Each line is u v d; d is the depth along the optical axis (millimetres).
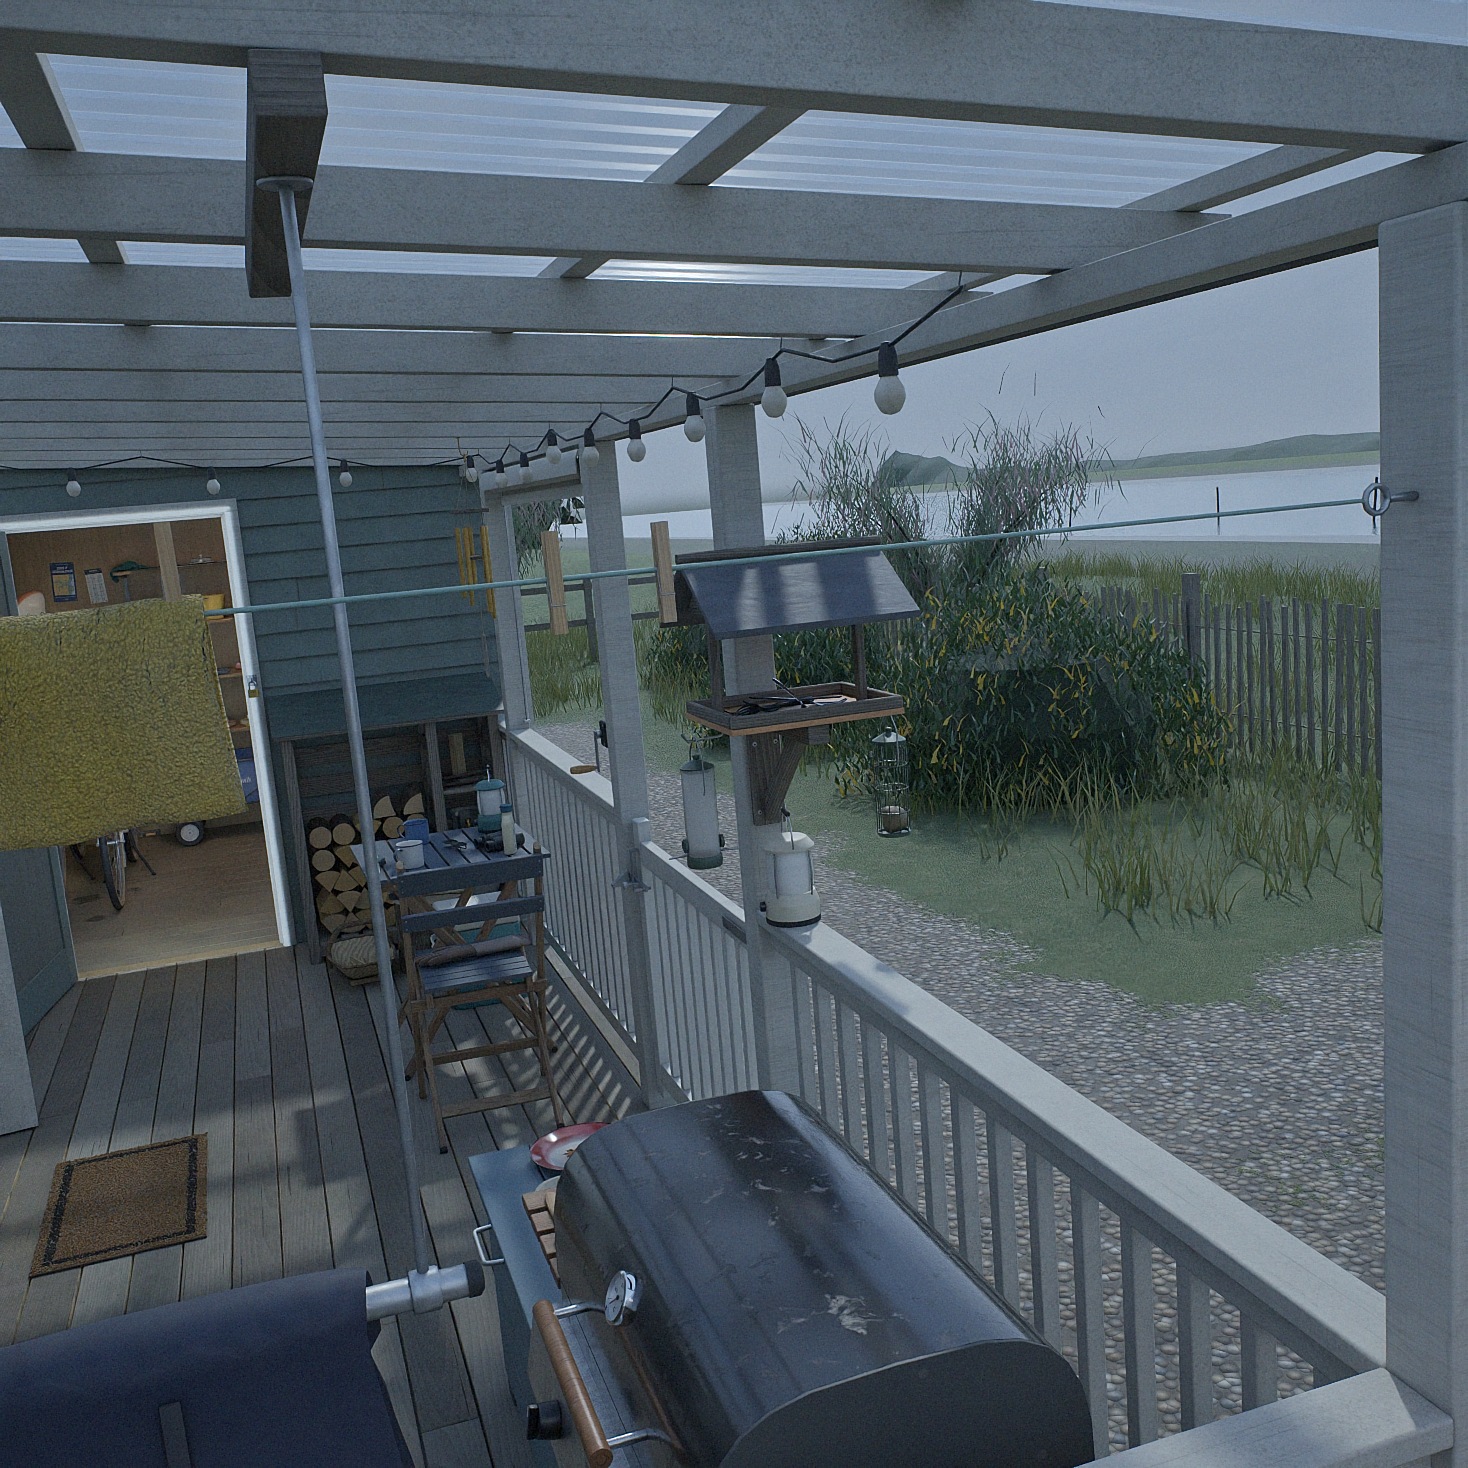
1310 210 1327
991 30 1036
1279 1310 1567
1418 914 1300
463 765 6610
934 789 7977
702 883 3712
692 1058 4008
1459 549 1207
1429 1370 1362
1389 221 1229
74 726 903
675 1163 1767
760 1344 1383
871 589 2796
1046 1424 1386
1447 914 1267
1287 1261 1617
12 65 1139
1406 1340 1386
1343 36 1130
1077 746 8040
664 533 1024
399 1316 3407
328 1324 1138
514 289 2130
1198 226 1792
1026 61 1048
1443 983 1282
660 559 1025
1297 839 6477
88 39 863
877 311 2317
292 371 2636
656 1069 4387
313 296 2042
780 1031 3216
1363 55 1139
